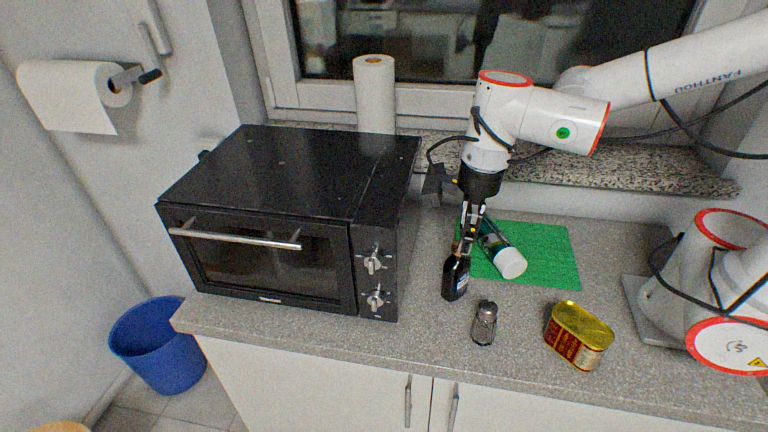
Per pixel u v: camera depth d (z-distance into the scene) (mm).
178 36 934
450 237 964
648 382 657
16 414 1218
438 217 1029
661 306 714
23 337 1214
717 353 543
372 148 804
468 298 810
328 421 1014
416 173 801
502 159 601
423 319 771
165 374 1476
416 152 786
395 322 742
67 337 1358
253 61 1086
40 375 1279
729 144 858
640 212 974
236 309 804
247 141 844
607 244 929
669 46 522
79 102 942
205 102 1035
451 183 666
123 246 1529
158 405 1549
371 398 883
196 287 804
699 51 497
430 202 635
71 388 1393
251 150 811
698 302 529
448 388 786
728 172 867
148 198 1321
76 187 1333
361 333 750
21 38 1028
